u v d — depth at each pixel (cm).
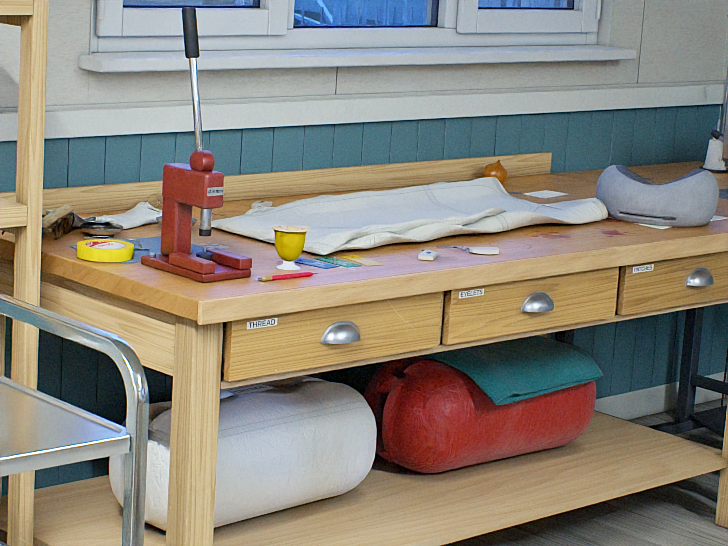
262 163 460.1
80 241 376.3
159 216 412.0
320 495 422.6
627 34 547.2
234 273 362.0
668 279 441.3
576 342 557.2
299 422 413.0
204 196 360.3
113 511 414.1
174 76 437.1
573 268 412.7
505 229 429.4
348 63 462.3
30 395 296.3
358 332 371.6
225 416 401.6
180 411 352.6
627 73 550.5
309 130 468.6
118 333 366.5
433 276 382.5
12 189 411.9
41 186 360.8
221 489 395.1
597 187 462.4
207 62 432.1
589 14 536.7
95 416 285.4
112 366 440.1
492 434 454.2
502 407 455.1
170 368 355.3
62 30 413.5
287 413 412.4
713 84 578.4
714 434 571.9
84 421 284.2
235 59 437.6
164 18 434.2
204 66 431.7
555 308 414.8
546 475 460.1
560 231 438.2
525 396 453.5
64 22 413.5
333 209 437.9
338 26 478.6
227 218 421.8
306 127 467.8
